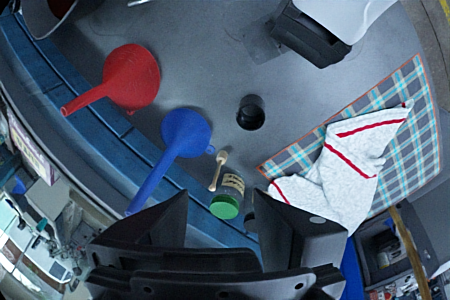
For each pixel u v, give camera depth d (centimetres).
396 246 168.0
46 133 27.0
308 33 13.0
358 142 32.1
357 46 23.6
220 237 41.6
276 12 14.0
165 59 30.2
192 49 28.8
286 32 14.4
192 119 34.4
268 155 39.0
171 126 34.1
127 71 27.4
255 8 23.5
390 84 25.4
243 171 42.5
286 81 29.8
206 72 30.9
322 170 36.4
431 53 69.8
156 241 6.7
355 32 10.5
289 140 36.2
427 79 22.1
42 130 26.3
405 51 21.0
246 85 31.3
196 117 34.9
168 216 8.4
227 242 42.2
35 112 25.8
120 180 33.3
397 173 35.7
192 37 27.5
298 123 33.8
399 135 30.4
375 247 171.3
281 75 29.3
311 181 39.7
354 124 30.8
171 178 40.9
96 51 29.9
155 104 35.9
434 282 297.3
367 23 9.2
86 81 34.2
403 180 36.5
